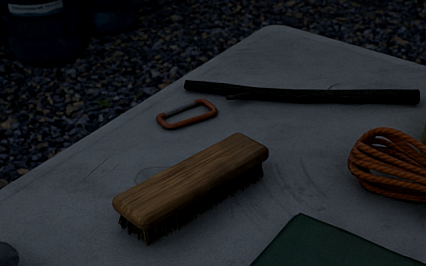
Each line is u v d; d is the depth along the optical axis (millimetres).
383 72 986
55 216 709
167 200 662
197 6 2886
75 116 2153
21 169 1904
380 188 746
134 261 658
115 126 851
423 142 789
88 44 2562
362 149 713
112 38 2608
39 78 2334
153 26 2703
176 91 928
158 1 2913
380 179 704
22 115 2147
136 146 817
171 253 668
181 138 833
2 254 580
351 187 762
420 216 724
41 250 667
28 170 1905
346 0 2972
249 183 759
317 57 1019
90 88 2303
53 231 690
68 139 2038
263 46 1045
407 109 903
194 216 714
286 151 816
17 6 2225
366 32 2697
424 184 696
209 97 915
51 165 781
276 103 907
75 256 661
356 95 902
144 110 884
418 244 688
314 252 665
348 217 719
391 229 705
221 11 2849
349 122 873
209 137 836
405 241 691
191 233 693
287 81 957
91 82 2329
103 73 2385
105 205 725
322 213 724
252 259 664
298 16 2821
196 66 2444
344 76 973
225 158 721
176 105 896
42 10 2247
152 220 648
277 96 901
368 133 726
